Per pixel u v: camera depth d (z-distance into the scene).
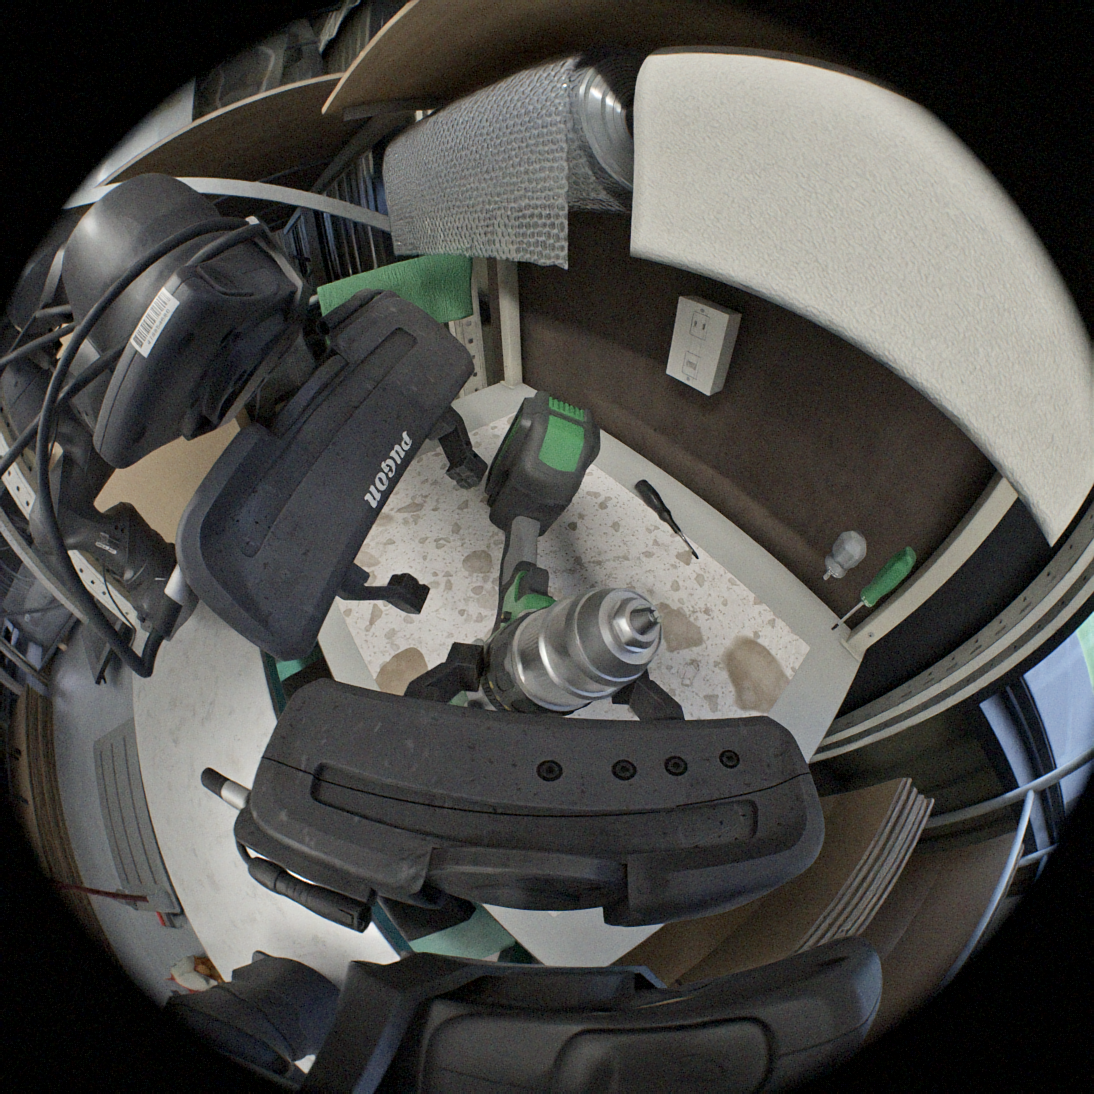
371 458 0.154
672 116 0.087
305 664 0.994
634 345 0.526
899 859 0.192
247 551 0.111
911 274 0.065
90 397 0.062
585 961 0.209
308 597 0.127
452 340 0.195
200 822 0.250
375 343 0.155
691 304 0.367
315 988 0.125
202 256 0.054
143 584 0.349
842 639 0.413
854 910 0.171
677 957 0.319
